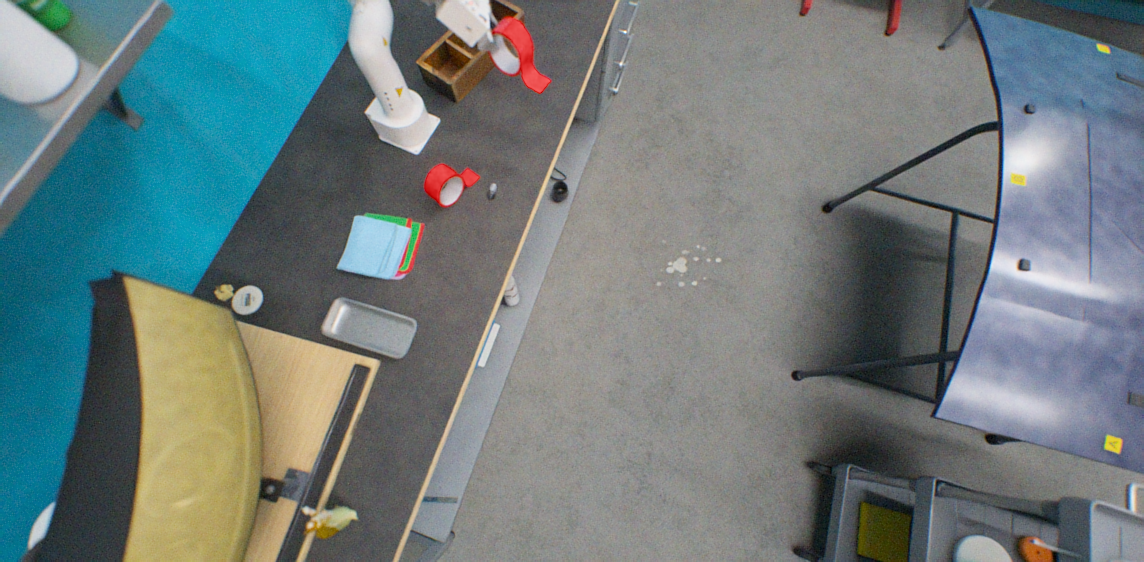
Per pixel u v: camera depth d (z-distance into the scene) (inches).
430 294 36.33
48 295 27.54
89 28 21.49
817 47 88.04
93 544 19.68
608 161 81.04
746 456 65.52
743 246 75.56
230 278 37.06
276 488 28.74
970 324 37.69
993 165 79.40
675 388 68.65
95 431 20.68
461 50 40.77
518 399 68.57
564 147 74.67
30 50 18.80
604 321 72.04
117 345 21.46
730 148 81.41
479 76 42.15
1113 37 87.50
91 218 28.46
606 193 79.07
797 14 90.67
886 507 57.10
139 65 28.33
